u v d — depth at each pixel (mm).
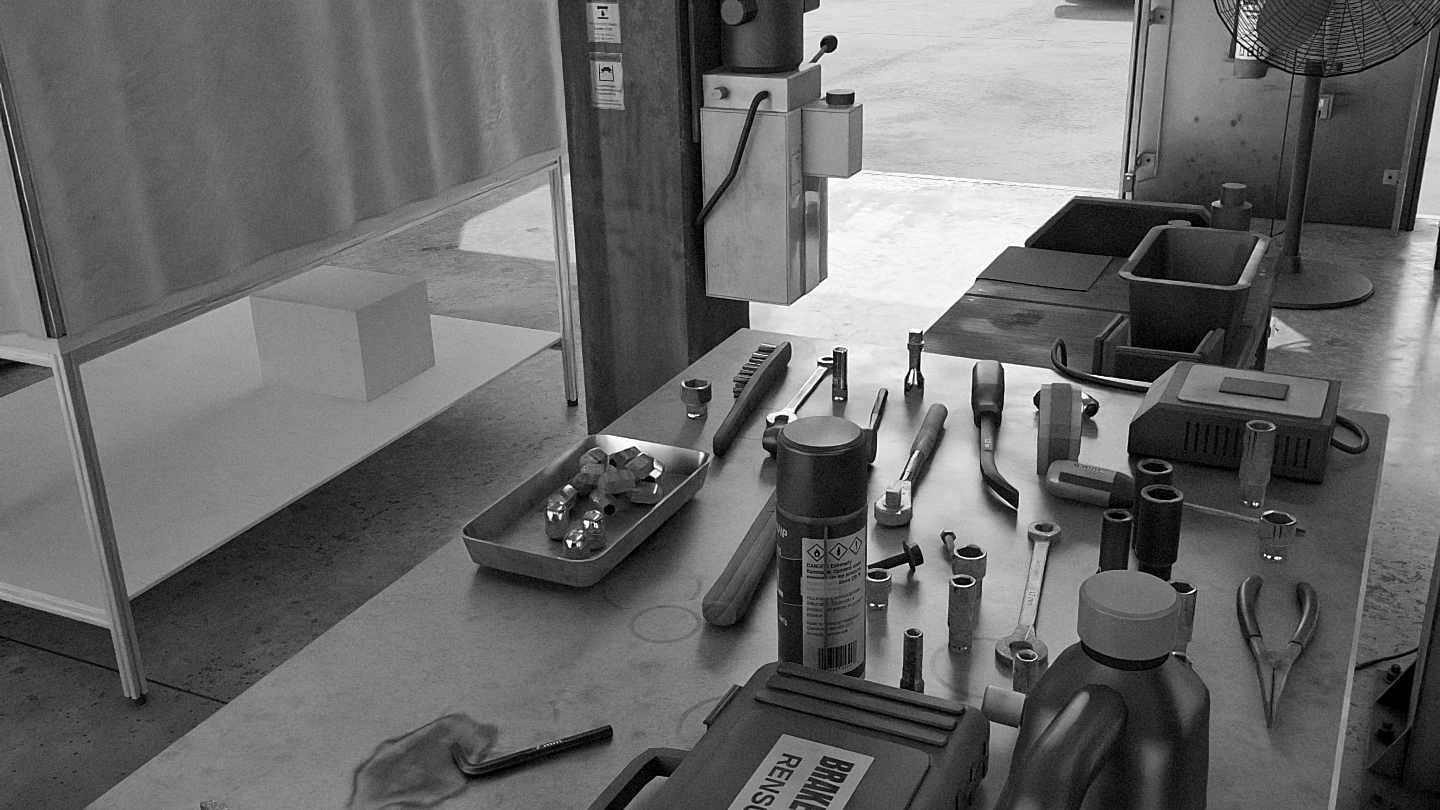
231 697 3052
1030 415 1524
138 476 3550
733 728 932
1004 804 658
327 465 3581
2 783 2802
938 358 1688
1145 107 6340
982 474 1372
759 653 1107
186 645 3250
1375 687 2955
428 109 3554
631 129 2869
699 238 2959
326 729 1030
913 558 1205
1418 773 2640
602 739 1010
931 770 891
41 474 3576
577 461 1391
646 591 1200
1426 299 5237
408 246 6230
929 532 1284
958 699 1044
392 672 1096
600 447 1415
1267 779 952
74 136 2642
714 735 930
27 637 3301
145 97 2780
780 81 2763
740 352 1723
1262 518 1212
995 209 6554
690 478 1317
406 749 1004
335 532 3744
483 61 3735
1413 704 2706
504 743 1009
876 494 1358
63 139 2626
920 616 1152
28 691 3096
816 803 860
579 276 3053
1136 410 1529
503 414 4454
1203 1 6083
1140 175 6455
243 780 978
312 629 3299
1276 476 1373
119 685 3107
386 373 4015
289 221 3194
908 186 6991
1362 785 2670
